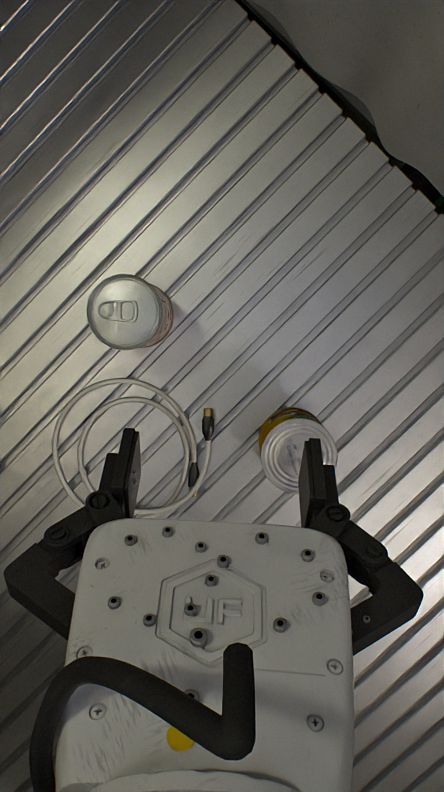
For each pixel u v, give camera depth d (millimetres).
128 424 768
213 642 219
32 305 745
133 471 300
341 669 216
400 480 755
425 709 781
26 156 741
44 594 254
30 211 735
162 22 711
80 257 739
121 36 713
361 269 732
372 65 625
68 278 741
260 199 739
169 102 731
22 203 736
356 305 736
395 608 257
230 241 733
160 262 737
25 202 741
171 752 192
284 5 666
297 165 734
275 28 953
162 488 771
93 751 193
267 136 720
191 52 713
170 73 716
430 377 742
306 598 234
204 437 757
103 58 716
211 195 728
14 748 800
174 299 741
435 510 757
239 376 747
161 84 718
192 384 750
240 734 128
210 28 710
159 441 769
